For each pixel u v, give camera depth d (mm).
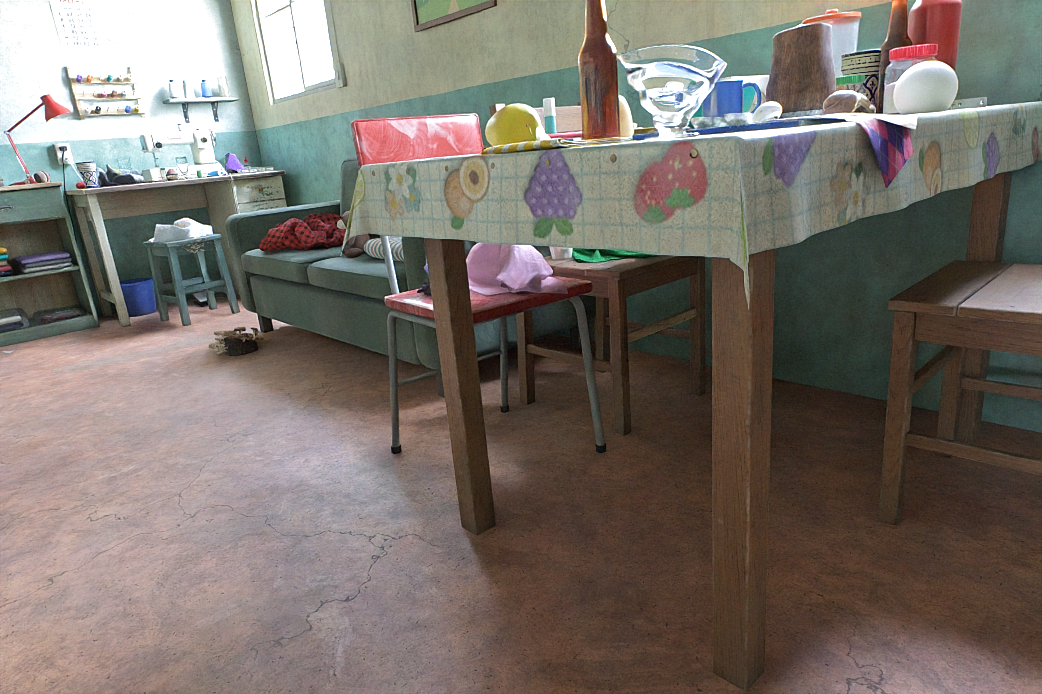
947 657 984
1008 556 1190
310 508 1578
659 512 1427
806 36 1285
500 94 2685
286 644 1137
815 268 1922
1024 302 1105
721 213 695
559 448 1769
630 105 2241
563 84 2434
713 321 829
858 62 1432
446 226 1055
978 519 1303
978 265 1386
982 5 1487
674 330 2038
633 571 1242
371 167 1184
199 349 3108
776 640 1046
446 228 1057
